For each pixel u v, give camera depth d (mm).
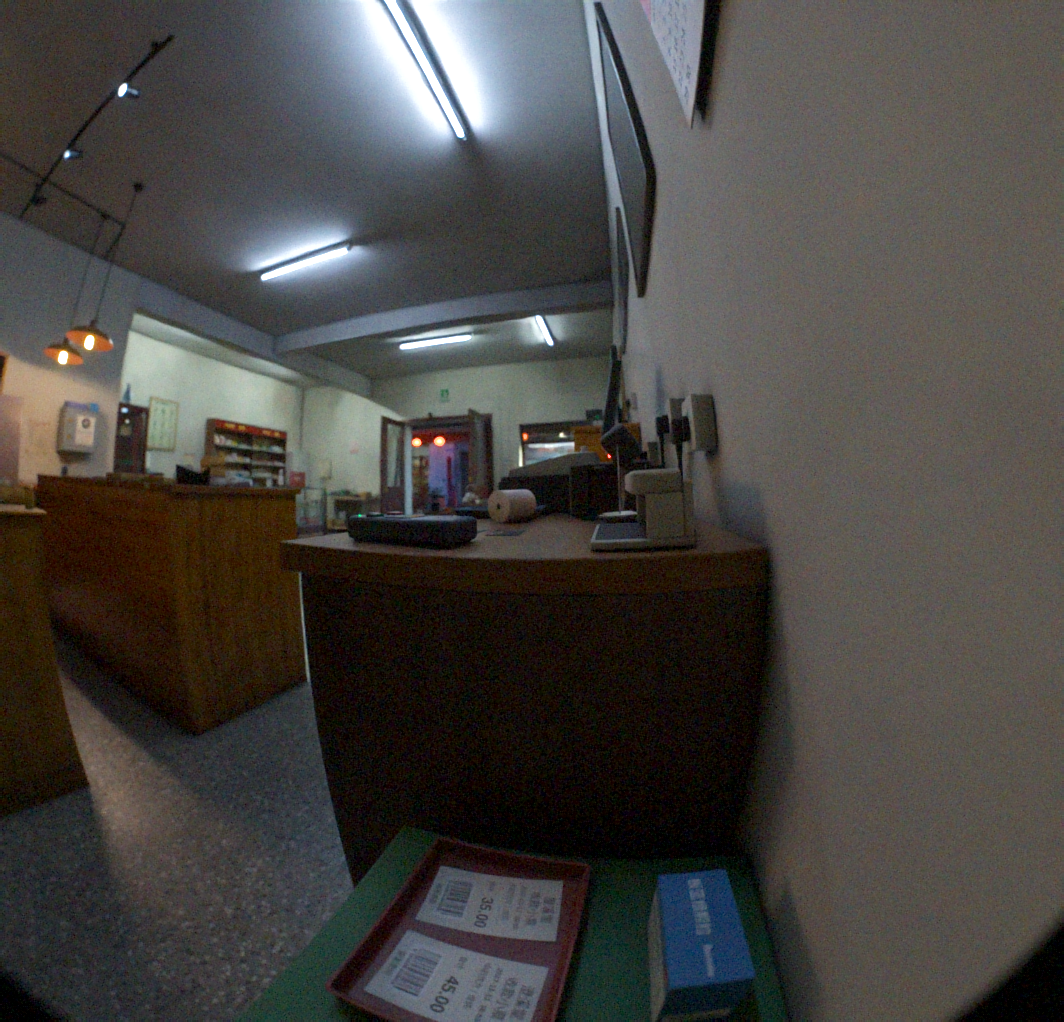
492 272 4304
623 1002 109
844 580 208
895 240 139
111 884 281
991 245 79
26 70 822
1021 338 73
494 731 392
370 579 457
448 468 14759
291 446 8358
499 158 2609
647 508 422
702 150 426
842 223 184
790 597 294
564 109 2151
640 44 588
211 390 6305
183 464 5623
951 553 112
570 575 401
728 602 355
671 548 414
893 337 156
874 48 100
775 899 161
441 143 2430
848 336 202
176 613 1076
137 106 1498
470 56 1745
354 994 110
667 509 416
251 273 3828
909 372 146
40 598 617
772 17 170
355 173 2634
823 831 148
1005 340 81
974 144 71
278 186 2621
